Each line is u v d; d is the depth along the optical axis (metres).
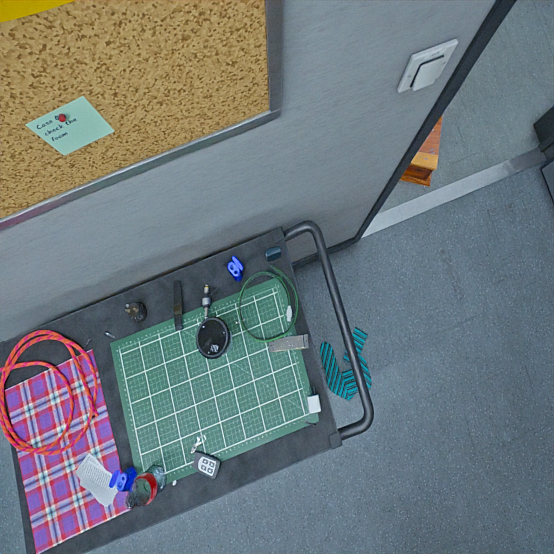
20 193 0.566
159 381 0.957
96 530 0.917
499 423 1.715
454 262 1.814
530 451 1.697
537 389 1.731
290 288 0.984
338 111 0.734
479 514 1.667
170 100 0.516
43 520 0.921
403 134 0.945
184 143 0.612
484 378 1.742
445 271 1.810
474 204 1.849
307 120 0.720
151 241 0.944
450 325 1.776
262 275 0.990
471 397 1.733
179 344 0.968
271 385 0.951
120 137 0.543
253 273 0.991
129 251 0.949
